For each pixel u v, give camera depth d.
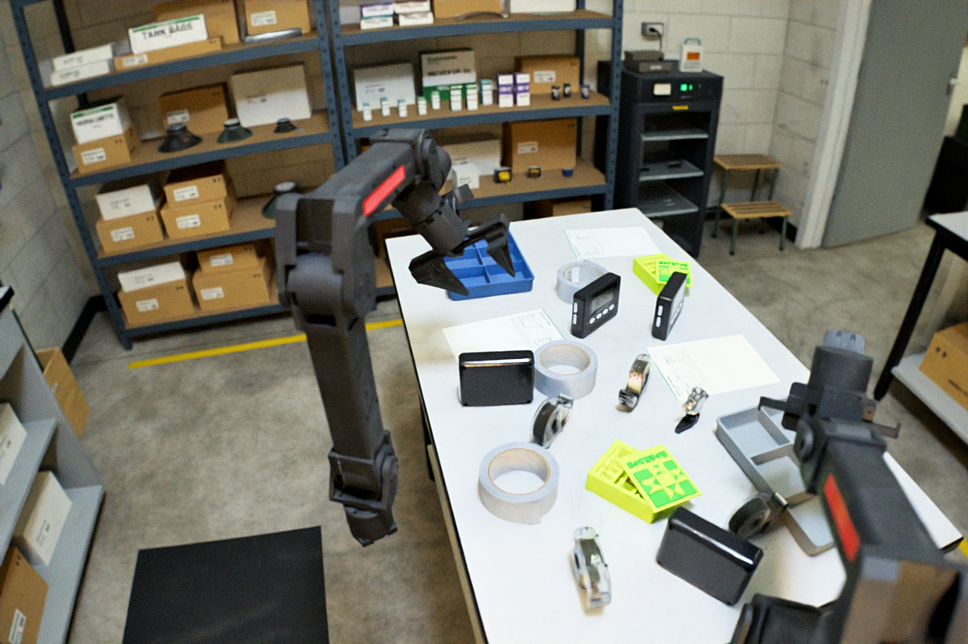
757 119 3.167
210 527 1.796
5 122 2.144
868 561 0.274
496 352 0.941
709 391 0.971
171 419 2.233
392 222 2.913
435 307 1.229
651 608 0.657
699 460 0.848
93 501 1.752
